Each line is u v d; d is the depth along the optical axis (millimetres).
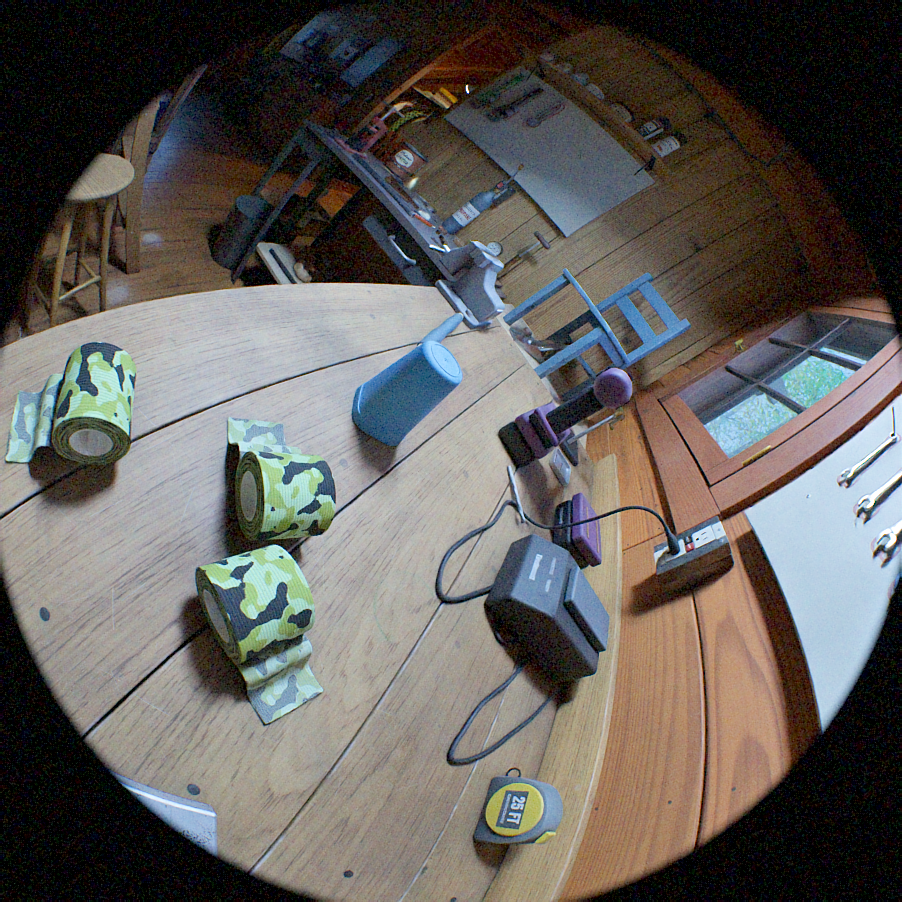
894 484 156
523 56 1692
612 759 248
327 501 212
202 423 213
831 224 514
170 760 89
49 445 98
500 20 1232
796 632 192
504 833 165
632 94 787
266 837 92
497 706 291
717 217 926
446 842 160
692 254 1057
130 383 141
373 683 220
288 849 94
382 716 208
